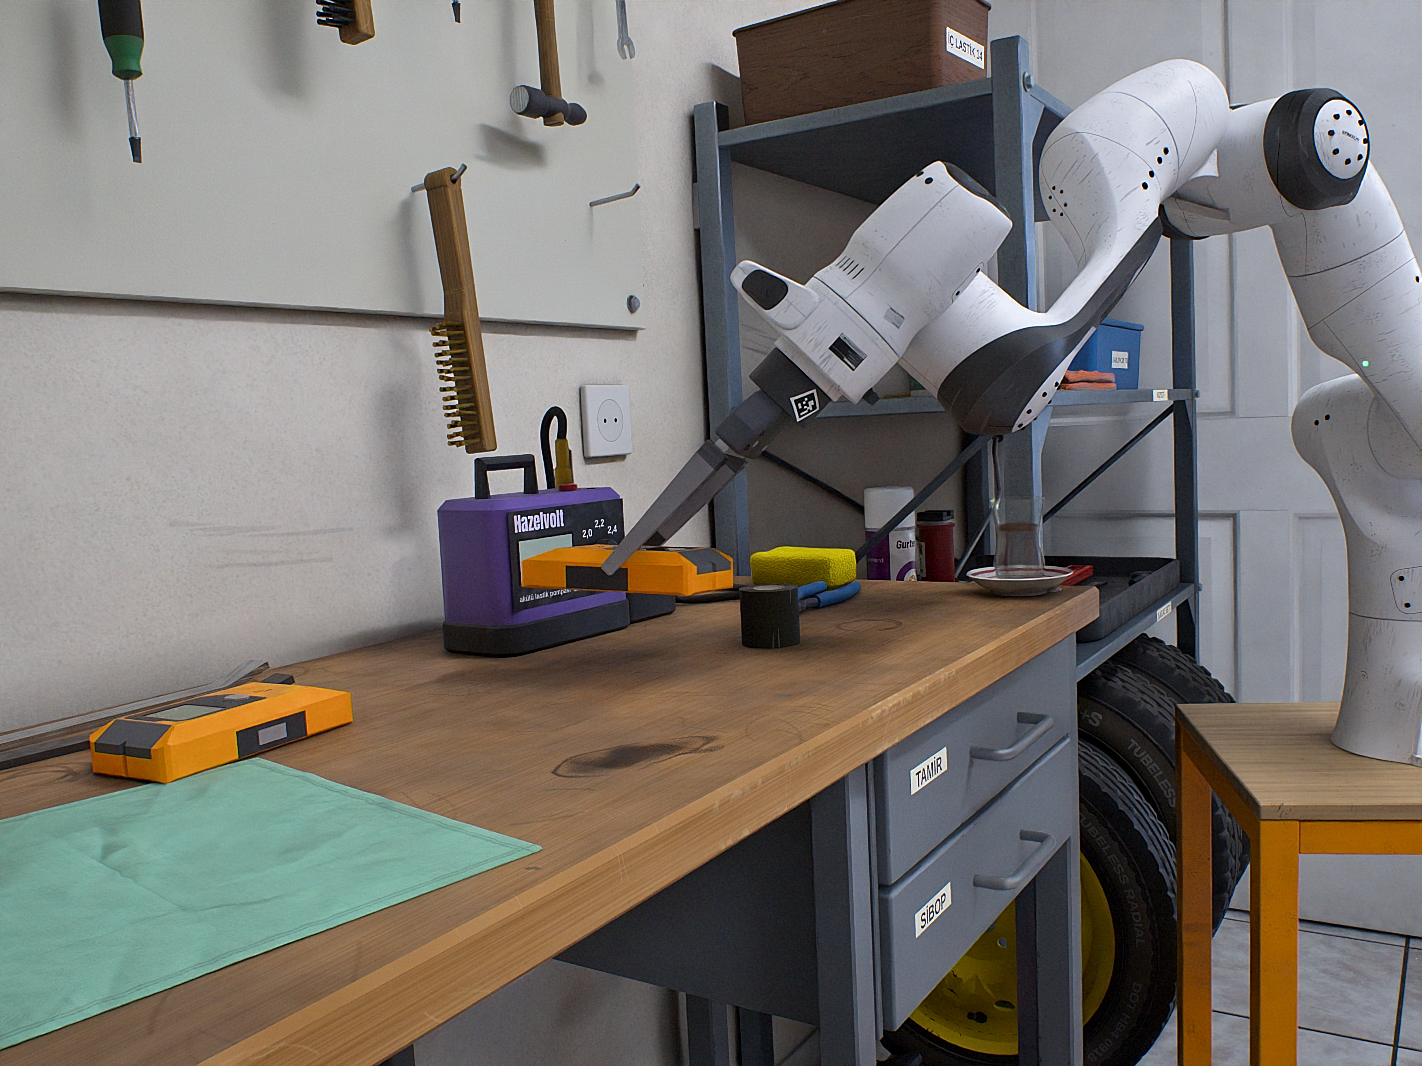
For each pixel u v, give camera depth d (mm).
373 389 1135
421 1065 1191
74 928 480
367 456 1129
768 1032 1693
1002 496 2587
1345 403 1220
